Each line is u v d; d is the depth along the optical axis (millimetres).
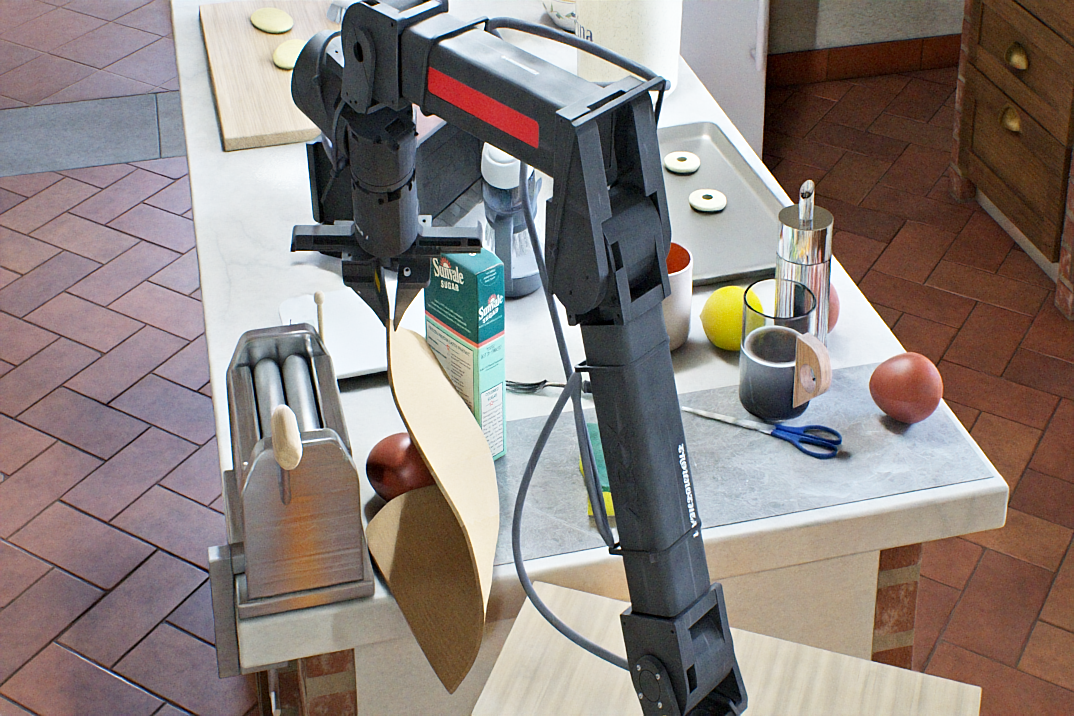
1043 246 4063
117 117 4992
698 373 1857
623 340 1215
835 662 1470
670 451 1249
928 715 1415
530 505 1655
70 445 3586
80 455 3553
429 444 1501
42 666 3009
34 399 3729
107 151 4796
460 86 1266
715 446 1739
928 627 3096
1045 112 4000
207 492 3443
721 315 1869
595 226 1183
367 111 1338
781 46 5137
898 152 4790
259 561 1499
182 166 4714
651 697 1272
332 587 1528
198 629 3092
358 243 1458
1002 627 3096
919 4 5208
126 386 3773
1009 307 4065
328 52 1377
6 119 4981
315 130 2355
